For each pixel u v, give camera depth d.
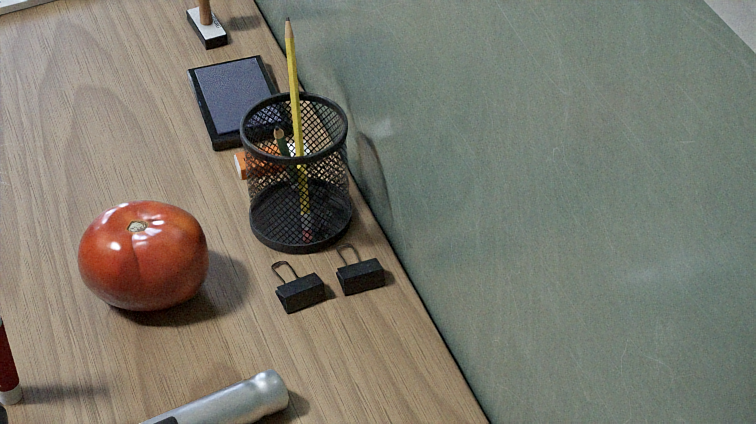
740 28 0.552
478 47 0.834
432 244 1.028
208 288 1.094
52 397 1.016
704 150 0.604
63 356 1.045
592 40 0.683
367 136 1.124
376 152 1.110
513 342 0.910
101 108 1.262
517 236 0.853
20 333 1.063
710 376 0.654
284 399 0.986
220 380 1.025
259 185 1.087
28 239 1.139
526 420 0.925
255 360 1.039
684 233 0.642
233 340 1.054
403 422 0.993
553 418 0.874
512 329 0.906
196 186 1.182
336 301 1.081
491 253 0.907
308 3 1.196
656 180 0.655
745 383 0.623
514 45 0.780
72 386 1.024
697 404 0.674
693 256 0.639
